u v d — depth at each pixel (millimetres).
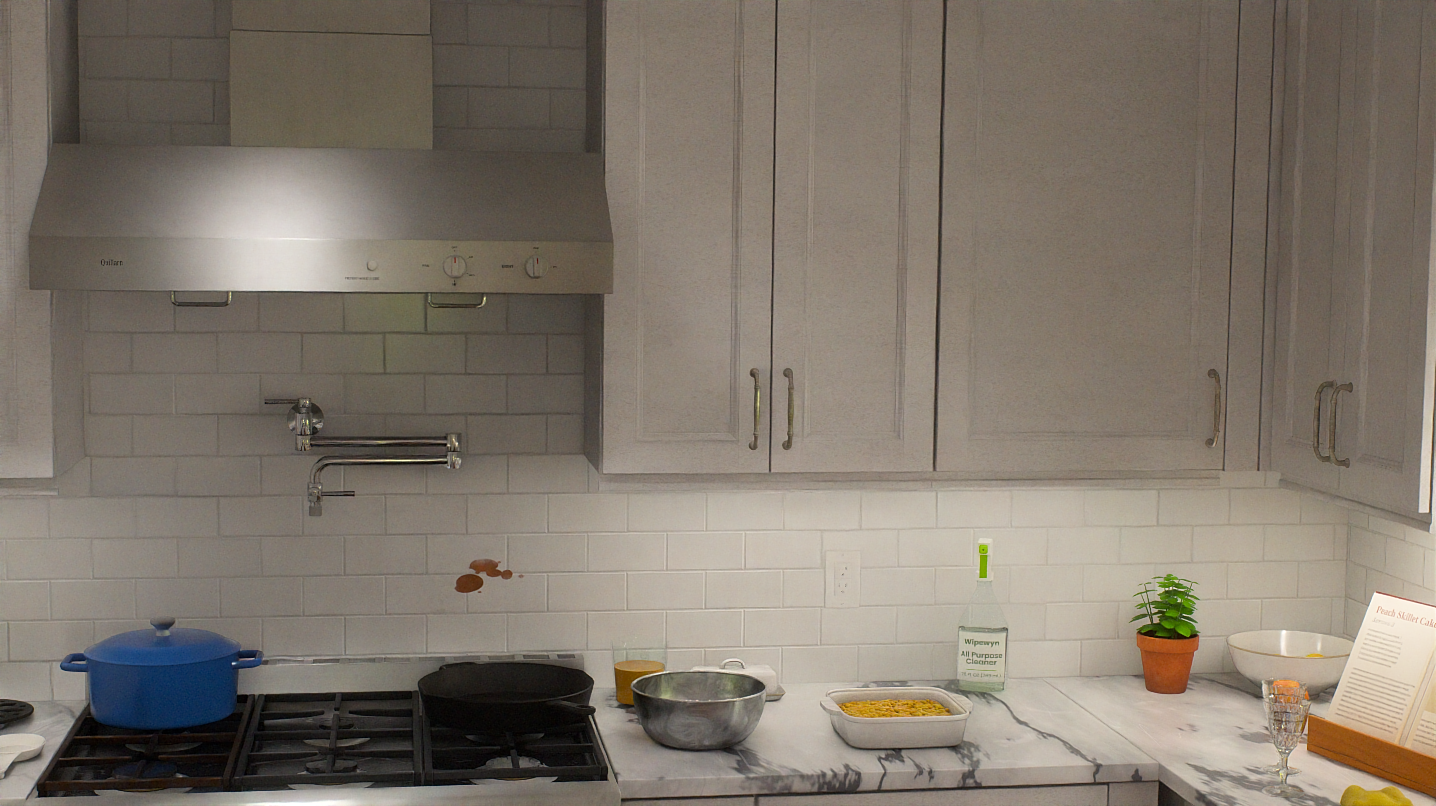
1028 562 3989
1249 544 4062
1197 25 3621
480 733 3486
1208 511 4041
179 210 3208
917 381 3590
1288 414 3636
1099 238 3628
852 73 3528
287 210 3238
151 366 3682
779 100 3503
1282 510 4066
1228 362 3684
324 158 3375
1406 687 3380
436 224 3249
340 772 3278
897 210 3563
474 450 3791
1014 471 3657
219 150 3362
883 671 3962
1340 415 3426
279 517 3744
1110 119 3611
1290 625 4093
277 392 3723
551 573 3837
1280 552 4074
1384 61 3285
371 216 3249
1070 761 3386
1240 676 4046
